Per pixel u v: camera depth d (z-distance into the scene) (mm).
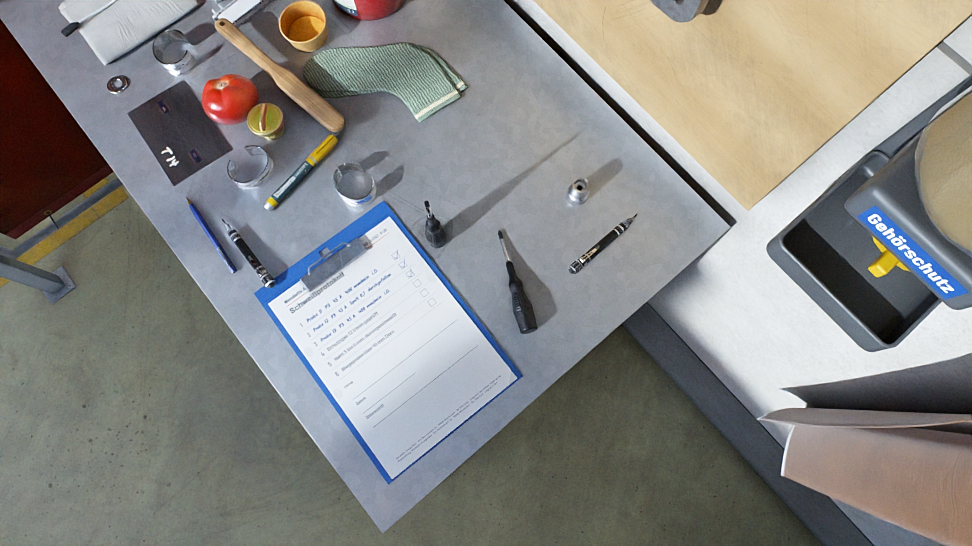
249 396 1706
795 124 634
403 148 941
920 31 466
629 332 1747
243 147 941
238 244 886
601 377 1719
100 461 1662
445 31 995
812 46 553
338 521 1621
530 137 945
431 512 1627
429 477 815
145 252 1816
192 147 940
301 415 837
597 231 905
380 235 899
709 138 768
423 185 925
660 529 1615
